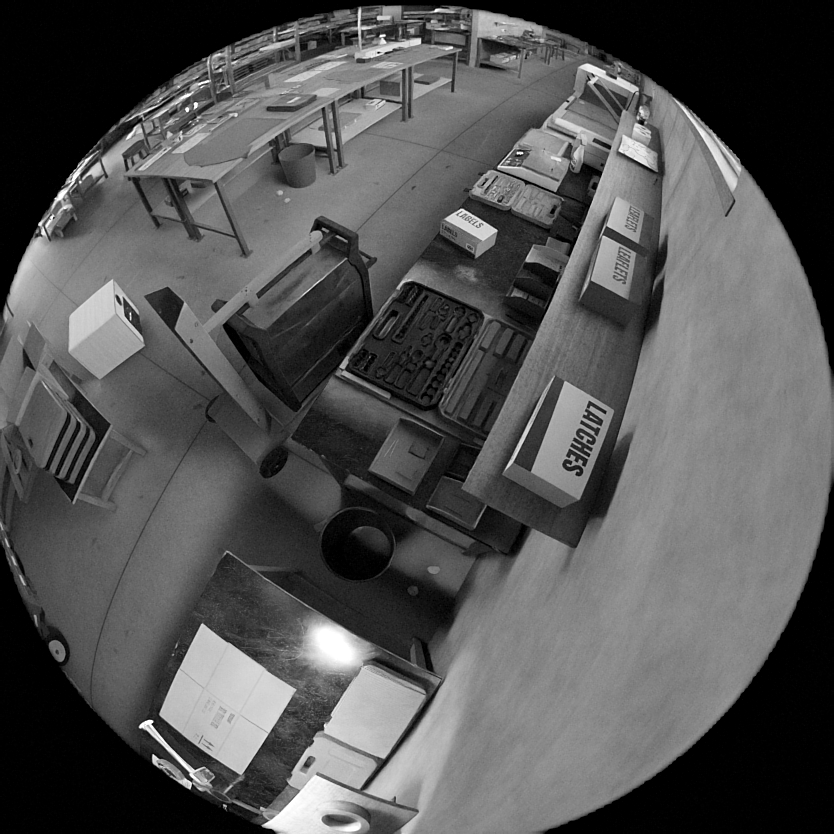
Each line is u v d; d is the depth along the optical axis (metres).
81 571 1.820
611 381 0.846
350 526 1.900
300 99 2.183
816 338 0.186
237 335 1.728
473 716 0.664
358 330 2.075
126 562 1.876
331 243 1.627
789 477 0.218
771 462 0.258
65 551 1.852
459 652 1.127
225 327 1.620
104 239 2.872
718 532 0.311
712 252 0.557
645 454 0.610
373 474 1.280
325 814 0.427
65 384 1.785
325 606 1.715
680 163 0.911
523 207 1.696
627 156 1.241
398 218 2.751
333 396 1.371
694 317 0.591
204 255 2.657
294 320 1.578
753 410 0.323
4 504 1.885
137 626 1.744
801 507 0.181
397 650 1.650
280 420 2.051
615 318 0.896
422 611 1.860
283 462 2.044
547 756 0.340
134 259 2.703
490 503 0.753
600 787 0.199
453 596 1.886
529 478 0.708
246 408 1.710
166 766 0.772
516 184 1.767
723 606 0.242
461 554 1.959
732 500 0.309
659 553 0.416
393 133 3.253
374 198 2.841
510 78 4.162
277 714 0.992
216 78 4.976
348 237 1.551
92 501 1.747
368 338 1.396
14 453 1.935
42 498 1.964
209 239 2.722
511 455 0.780
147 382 2.278
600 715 0.316
